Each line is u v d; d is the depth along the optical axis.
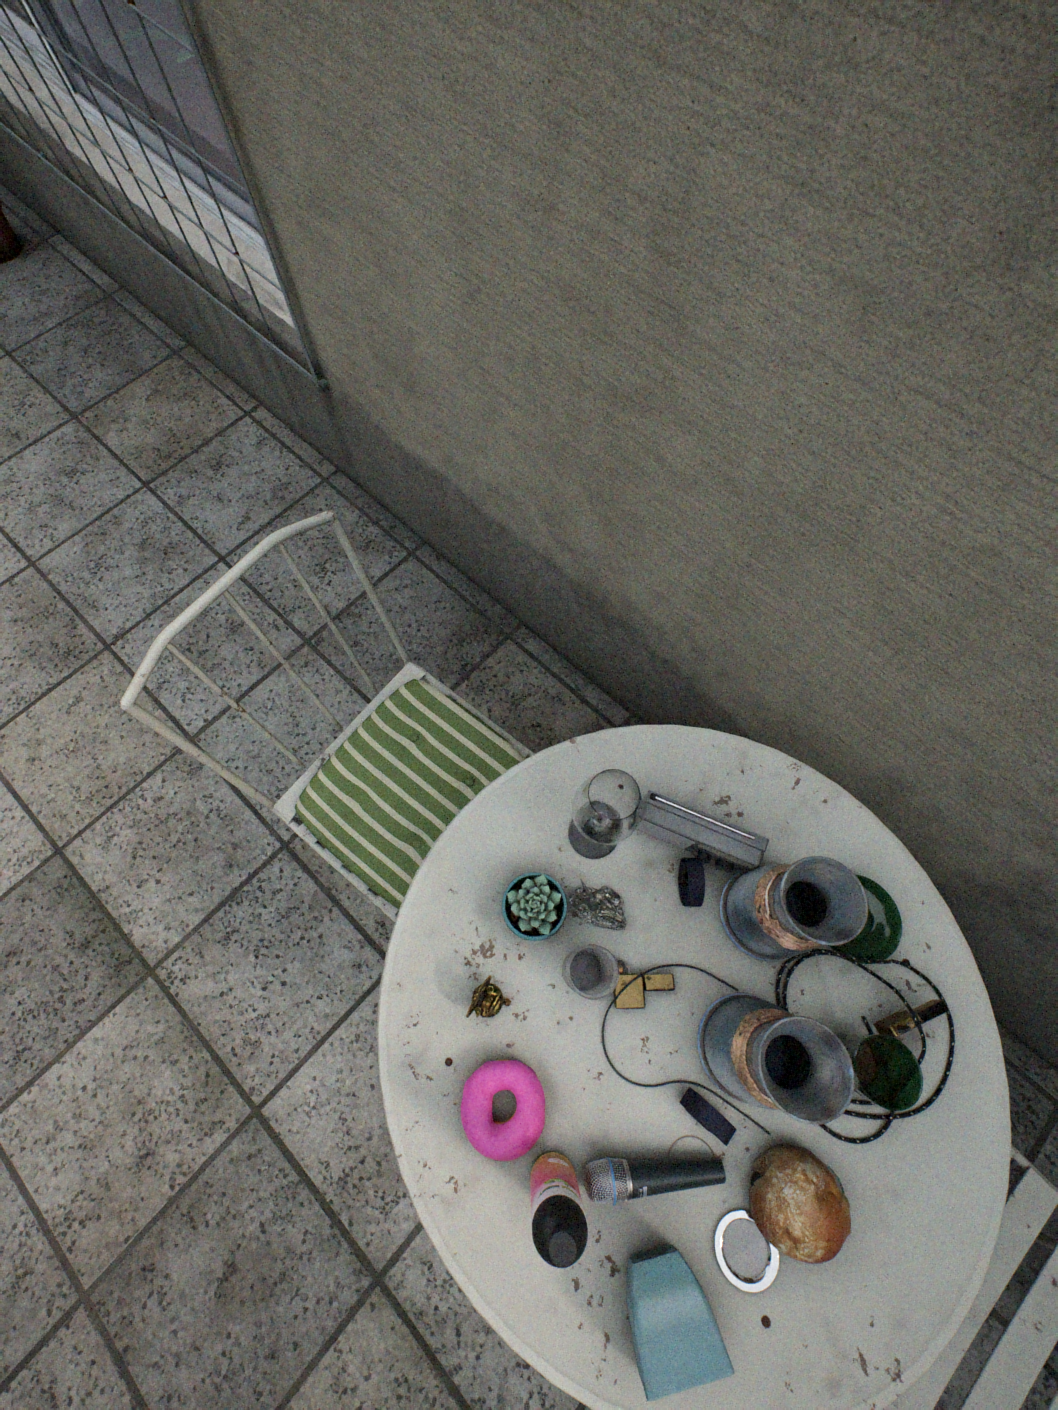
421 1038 0.839
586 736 0.984
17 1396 1.287
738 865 0.867
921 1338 0.728
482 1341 1.291
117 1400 1.278
